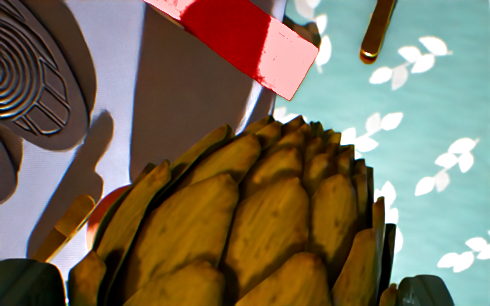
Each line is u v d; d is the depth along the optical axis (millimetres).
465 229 530
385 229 178
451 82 511
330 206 144
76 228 506
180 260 138
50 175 511
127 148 510
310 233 142
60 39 495
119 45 497
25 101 494
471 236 531
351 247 147
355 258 147
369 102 511
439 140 517
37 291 132
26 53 489
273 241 138
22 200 513
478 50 508
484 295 539
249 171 145
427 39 505
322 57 504
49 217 516
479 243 532
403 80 509
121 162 511
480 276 537
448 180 523
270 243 138
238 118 508
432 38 505
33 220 516
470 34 505
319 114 511
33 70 491
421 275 156
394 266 533
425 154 519
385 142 516
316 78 506
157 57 500
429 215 527
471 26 505
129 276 145
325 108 510
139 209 145
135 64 500
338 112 511
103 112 505
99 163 511
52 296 141
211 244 136
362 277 150
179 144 510
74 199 514
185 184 149
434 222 528
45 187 512
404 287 158
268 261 138
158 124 507
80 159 510
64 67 491
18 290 126
